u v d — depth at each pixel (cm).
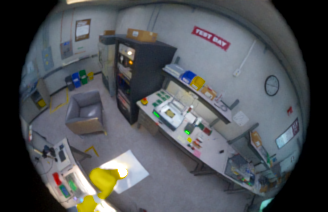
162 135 196.5
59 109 111.6
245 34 49.9
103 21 138.7
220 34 73.7
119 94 155.7
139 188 96.0
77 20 63.3
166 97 157.8
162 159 154.5
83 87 199.7
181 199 91.4
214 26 72.0
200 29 85.9
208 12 63.0
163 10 95.0
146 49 79.2
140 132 183.7
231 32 62.1
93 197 8.6
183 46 115.6
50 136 54.7
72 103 93.7
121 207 50.3
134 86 106.6
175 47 119.3
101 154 115.5
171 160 157.8
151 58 95.4
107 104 200.1
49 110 83.0
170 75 113.9
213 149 107.3
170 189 107.9
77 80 173.5
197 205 77.3
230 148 115.9
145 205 69.6
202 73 118.2
